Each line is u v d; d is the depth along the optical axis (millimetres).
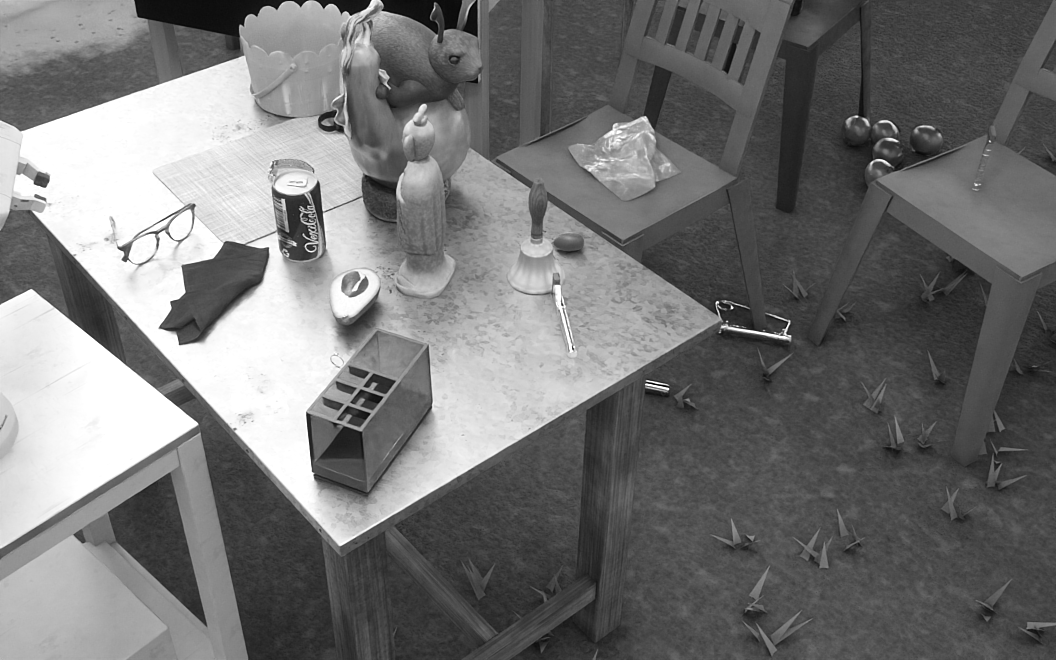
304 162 1926
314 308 1685
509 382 1577
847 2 3095
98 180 1915
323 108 2065
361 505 1415
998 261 2280
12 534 1388
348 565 1538
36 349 1627
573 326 1664
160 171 1933
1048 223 2387
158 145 1995
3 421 1477
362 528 1389
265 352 1614
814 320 2729
